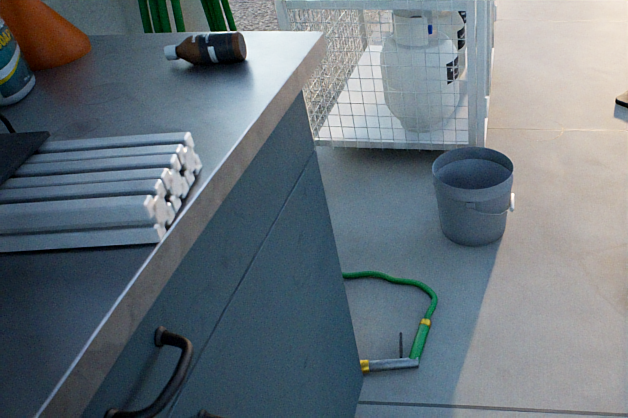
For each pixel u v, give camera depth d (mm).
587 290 1770
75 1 1102
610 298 1742
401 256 1905
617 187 2217
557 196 2174
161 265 491
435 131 2376
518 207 2120
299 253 930
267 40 867
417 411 1437
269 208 809
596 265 1861
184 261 599
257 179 767
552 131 2576
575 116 2687
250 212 750
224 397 695
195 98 711
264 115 689
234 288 712
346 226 2037
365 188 2227
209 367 657
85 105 705
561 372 1526
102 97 722
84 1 1126
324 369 1084
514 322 1667
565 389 1484
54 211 455
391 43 2183
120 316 437
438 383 1502
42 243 473
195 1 1551
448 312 1701
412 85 2183
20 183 487
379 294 1764
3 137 541
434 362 1555
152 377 547
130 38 893
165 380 569
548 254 1906
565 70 3108
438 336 1628
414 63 2139
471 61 2047
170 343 550
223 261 682
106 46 870
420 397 1469
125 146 541
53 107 704
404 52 2056
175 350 586
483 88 2110
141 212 463
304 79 819
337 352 1164
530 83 2983
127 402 508
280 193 846
